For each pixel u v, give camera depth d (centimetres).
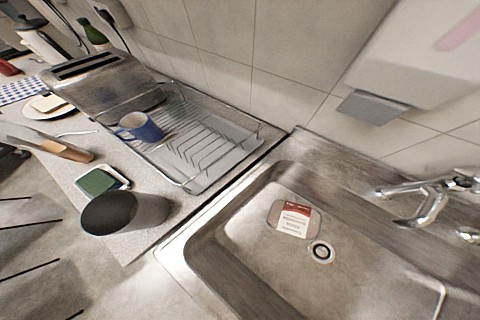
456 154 26.7
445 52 12.9
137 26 52.8
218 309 29.1
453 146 26.0
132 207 39.4
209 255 43.6
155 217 32.9
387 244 52.5
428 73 14.5
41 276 102.5
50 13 99.6
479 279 37.2
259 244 57.4
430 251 40.2
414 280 50.5
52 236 115.1
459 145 25.4
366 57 16.2
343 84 28.4
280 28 27.1
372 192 39.6
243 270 49.5
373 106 20.3
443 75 14.0
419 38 13.1
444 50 12.8
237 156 46.3
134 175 44.6
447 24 11.7
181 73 61.3
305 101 36.6
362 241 56.8
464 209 33.2
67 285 99.5
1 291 99.0
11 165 150.0
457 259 36.2
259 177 44.4
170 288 96.8
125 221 36.0
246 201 66.0
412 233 38.6
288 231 55.5
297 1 22.8
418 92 16.5
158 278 99.7
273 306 40.6
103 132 53.8
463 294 45.0
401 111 18.8
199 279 31.6
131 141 50.8
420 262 48.5
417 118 25.8
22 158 149.8
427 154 29.7
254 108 51.2
